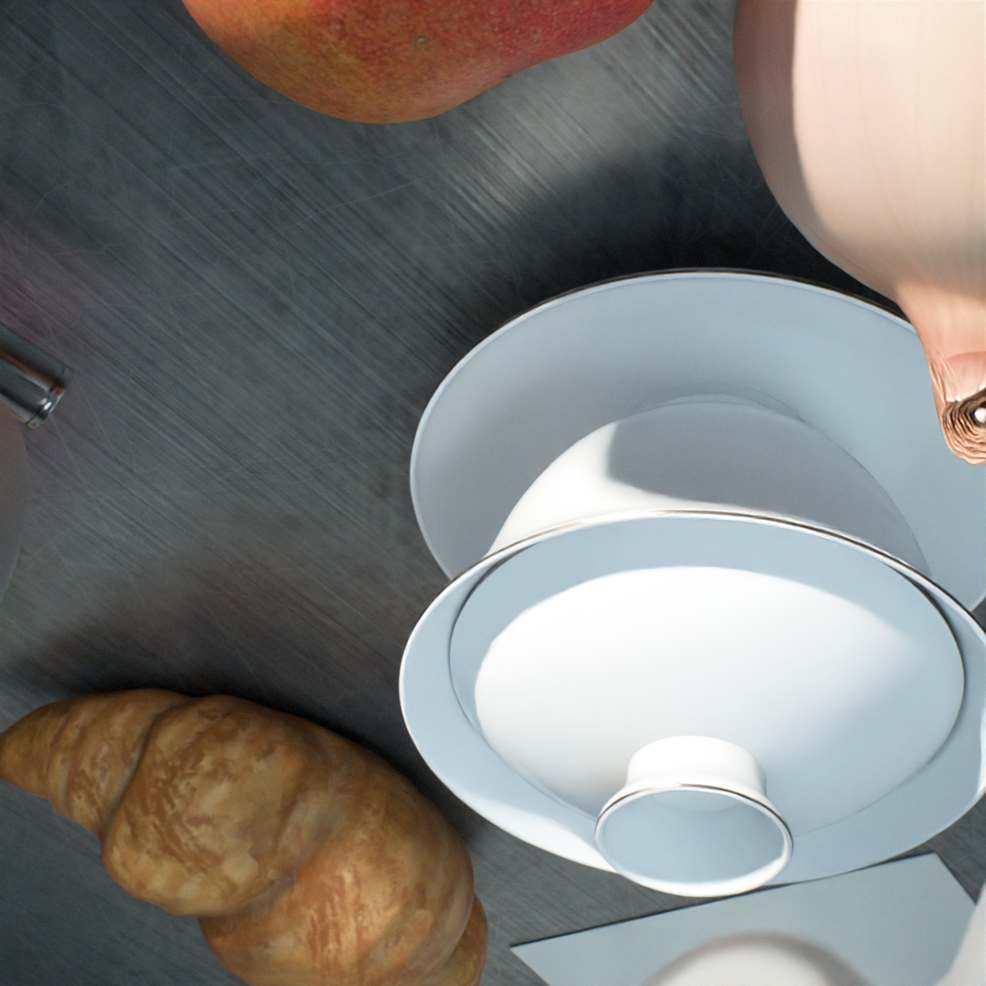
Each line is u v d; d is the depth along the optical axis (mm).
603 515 278
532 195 320
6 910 522
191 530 395
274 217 331
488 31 215
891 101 219
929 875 452
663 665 289
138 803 407
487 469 353
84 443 379
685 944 489
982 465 333
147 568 406
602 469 302
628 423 314
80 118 320
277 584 404
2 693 446
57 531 400
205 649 424
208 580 406
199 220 333
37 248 343
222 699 423
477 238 328
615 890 476
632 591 287
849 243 240
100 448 380
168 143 322
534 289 335
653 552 286
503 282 335
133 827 407
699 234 322
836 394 334
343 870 410
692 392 340
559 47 224
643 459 299
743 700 290
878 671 291
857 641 288
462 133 313
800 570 284
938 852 446
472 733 333
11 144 326
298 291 343
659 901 477
